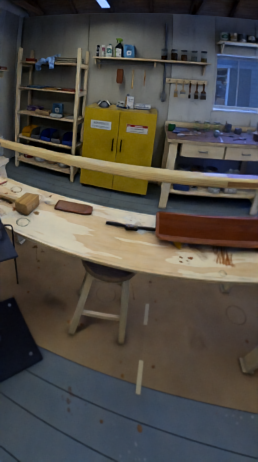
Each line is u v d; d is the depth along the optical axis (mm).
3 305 870
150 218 920
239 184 870
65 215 940
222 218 771
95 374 527
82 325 801
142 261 637
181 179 985
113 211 991
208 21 2471
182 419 319
